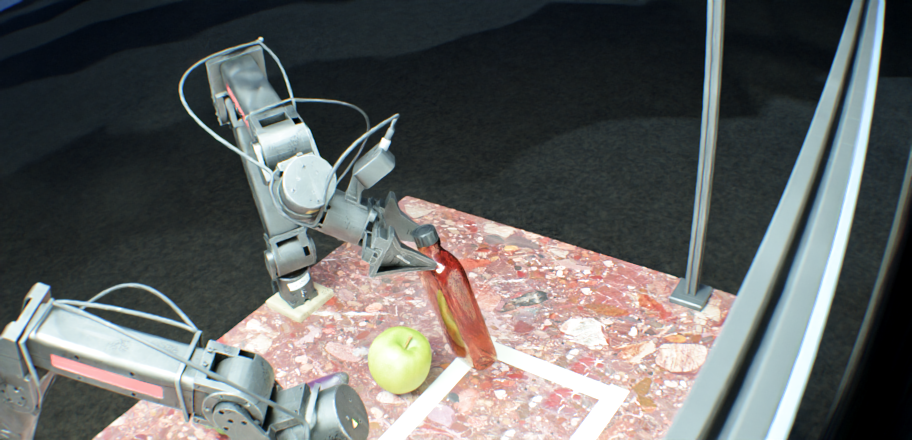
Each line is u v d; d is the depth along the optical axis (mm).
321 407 620
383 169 814
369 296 1193
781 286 246
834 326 2218
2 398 597
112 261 3091
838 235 257
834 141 338
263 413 607
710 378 204
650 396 932
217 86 989
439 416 949
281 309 1165
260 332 1139
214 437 946
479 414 945
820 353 2122
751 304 230
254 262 2958
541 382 983
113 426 971
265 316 1174
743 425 186
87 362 579
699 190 976
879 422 586
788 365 203
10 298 2912
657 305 1092
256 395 558
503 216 3058
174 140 4227
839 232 258
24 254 3251
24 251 3277
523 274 1200
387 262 843
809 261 245
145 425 971
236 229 3206
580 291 1145
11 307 2847
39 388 605
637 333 1043
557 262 1218
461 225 1349
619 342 1032
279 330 1139
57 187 3897
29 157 4423
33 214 3632
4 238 3433
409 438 921
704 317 1053
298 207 768
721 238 2747
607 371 985
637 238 2814
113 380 593
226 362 622
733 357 210
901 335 615
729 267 2582
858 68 410
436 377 1015
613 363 996
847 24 496
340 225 836
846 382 1194
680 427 190
